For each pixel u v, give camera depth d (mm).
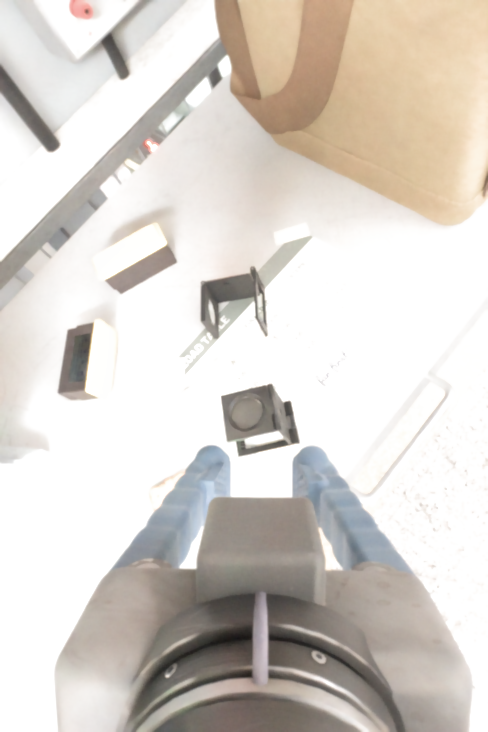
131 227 613
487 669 1037
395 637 120
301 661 103
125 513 470
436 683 111
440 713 111
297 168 578
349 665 113
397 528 1186
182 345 526
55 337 577
